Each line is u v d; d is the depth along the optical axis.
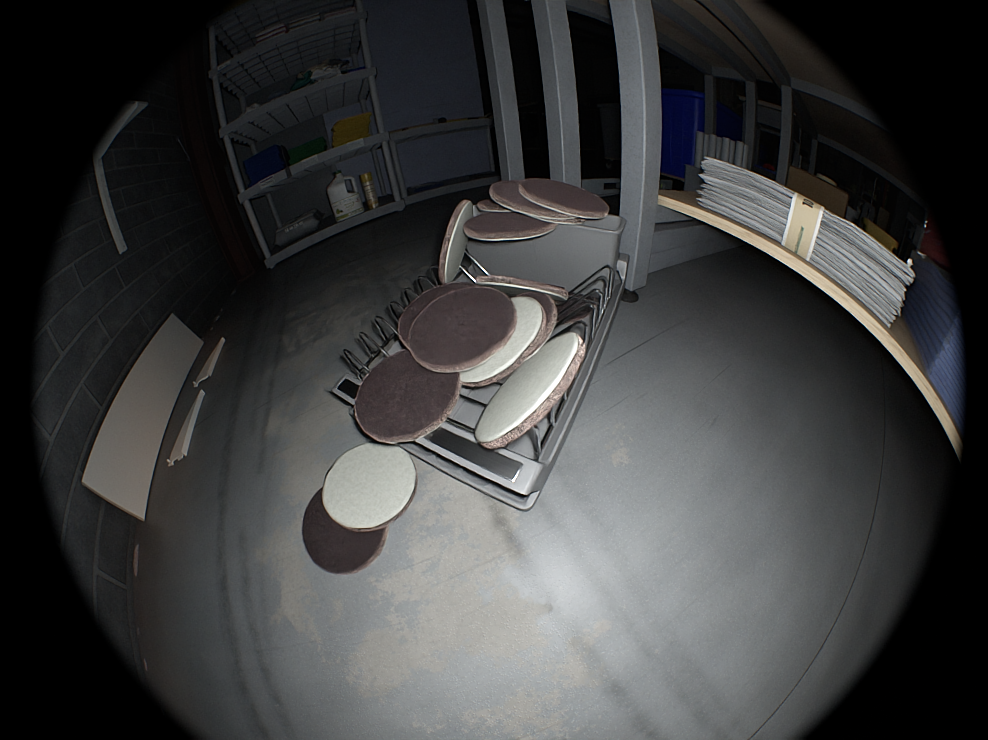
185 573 0.199
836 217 0.133
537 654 0.183
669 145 1.115
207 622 0.156
